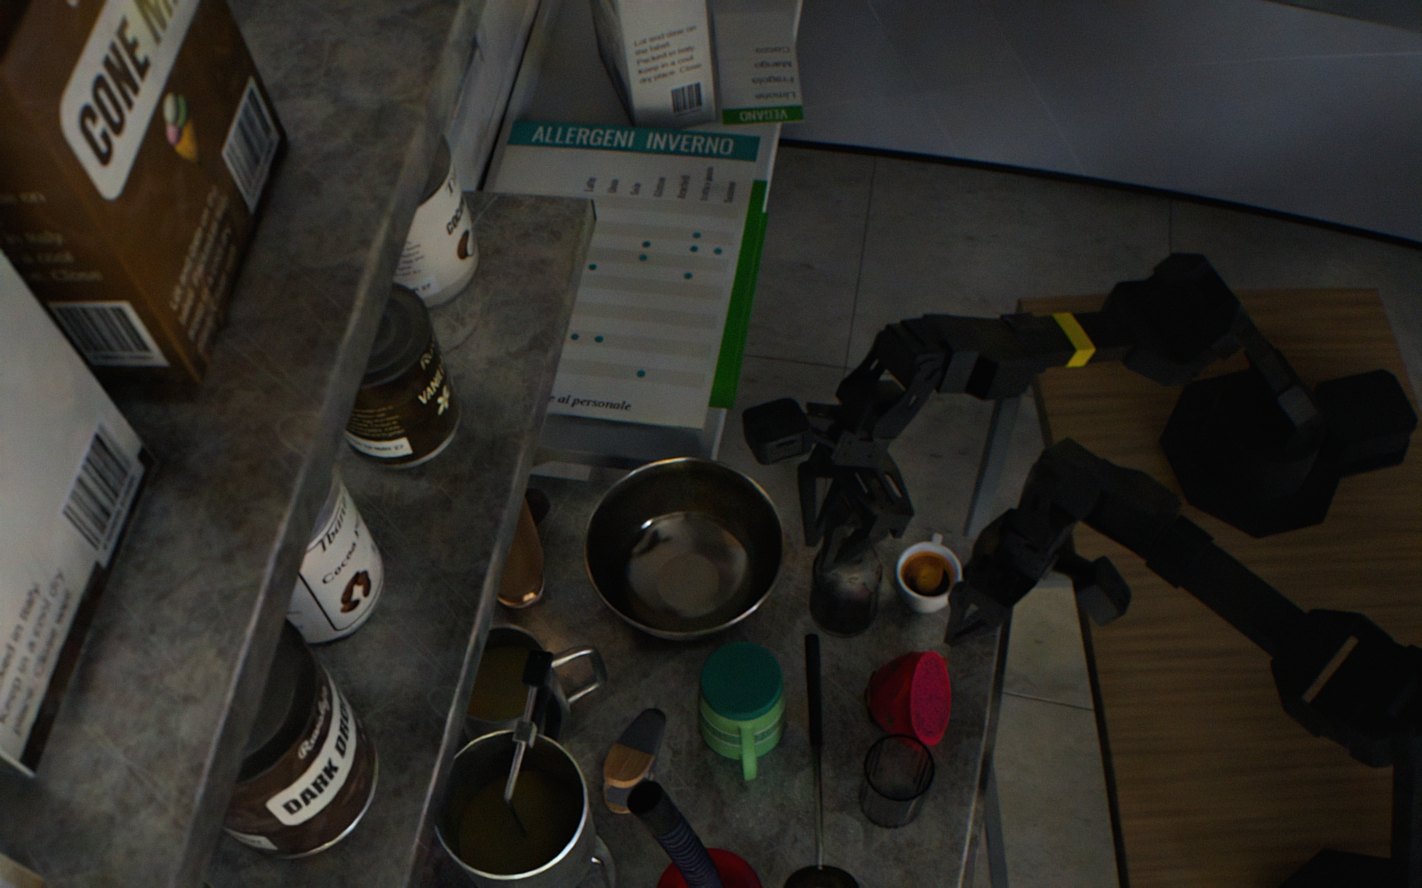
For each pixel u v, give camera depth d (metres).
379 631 0.999
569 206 1.056
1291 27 1.799
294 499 0.650
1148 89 2.055
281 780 0.849
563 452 1.509
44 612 0.618
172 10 0.577
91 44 0.525
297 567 0.667
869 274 2.478
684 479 1.423
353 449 1.037
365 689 0.990
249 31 0.746
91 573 0.645
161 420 0.681
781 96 1.553
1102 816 2.115
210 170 0.642
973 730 1.333
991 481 1.834
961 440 2.343
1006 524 1.125
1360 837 1.235
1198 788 1.298
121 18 0.541
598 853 1.403
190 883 0.628
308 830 0.929
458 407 1.024
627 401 1.431
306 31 0.733
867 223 2.509
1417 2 1.625
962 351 0.994
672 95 1.522
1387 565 1.289
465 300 1.057
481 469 1.012
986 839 2.047
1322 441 1.264
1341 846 1.239
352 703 0.990
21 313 0.545
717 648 1.429
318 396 0.659
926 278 2.444
